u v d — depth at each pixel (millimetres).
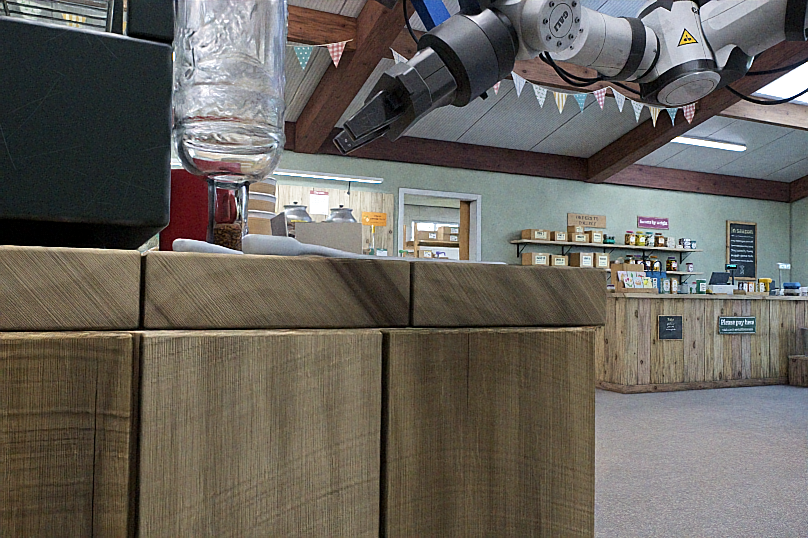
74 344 276
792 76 7319
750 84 6837
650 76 892
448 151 8060
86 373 277
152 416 288
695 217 9846
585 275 411
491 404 361
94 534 278
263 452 308
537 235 8360
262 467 308
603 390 6436
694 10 880
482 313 379
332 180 7515
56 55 328
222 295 319
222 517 300
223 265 320
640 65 870
